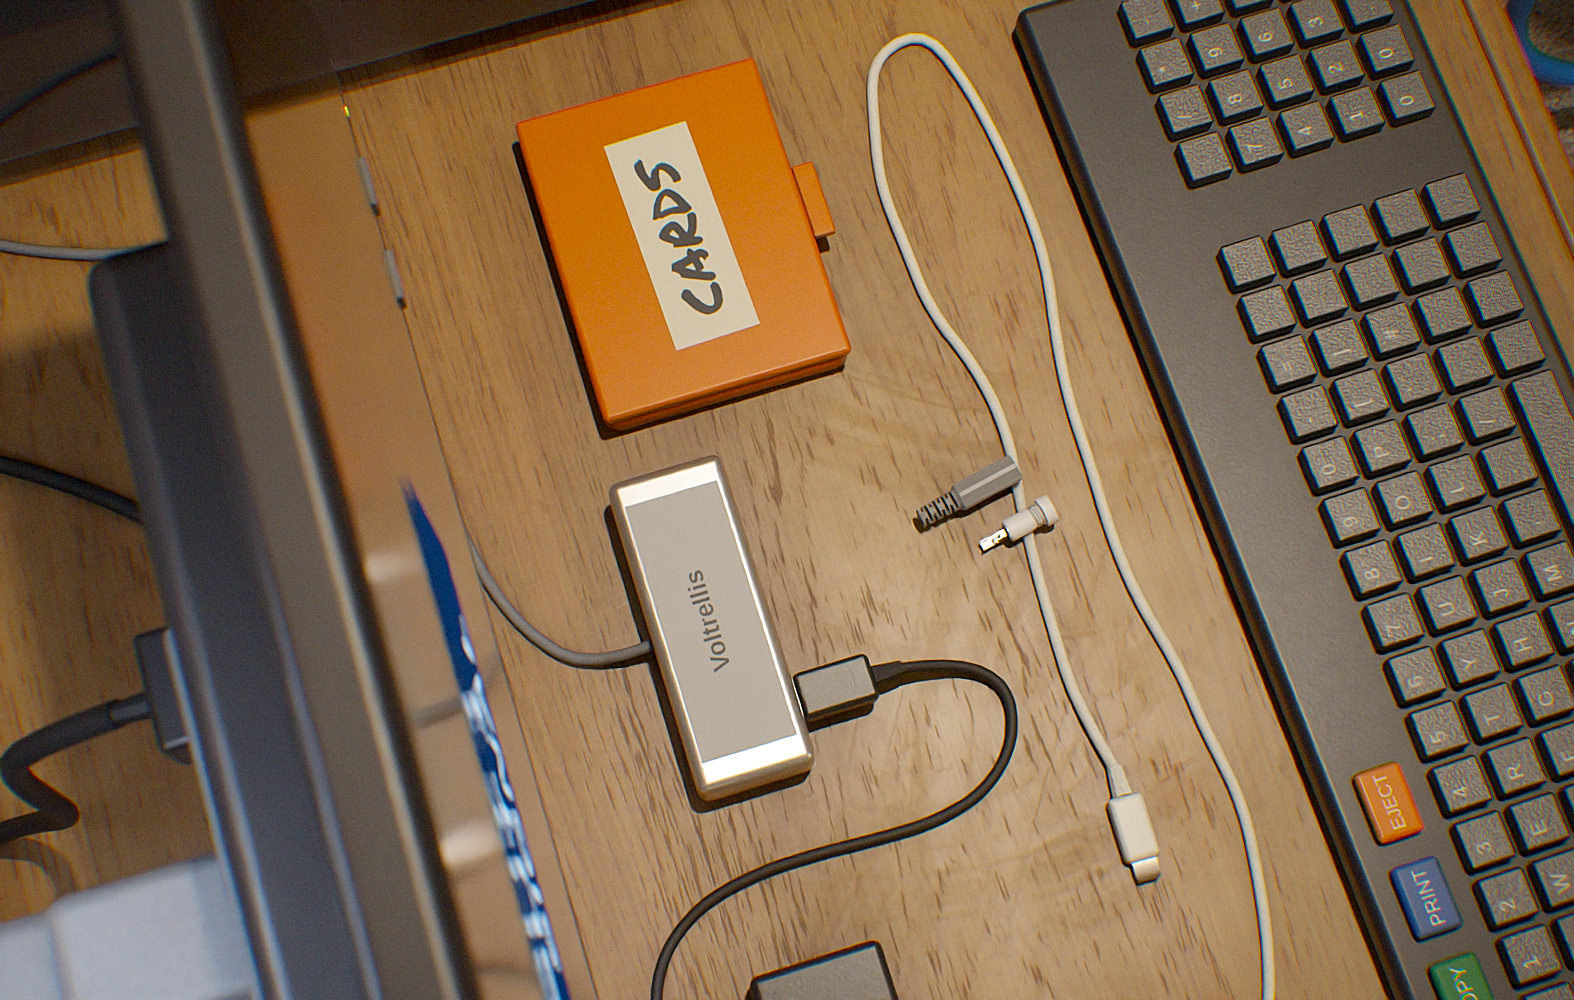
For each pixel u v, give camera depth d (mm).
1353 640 766
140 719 533
